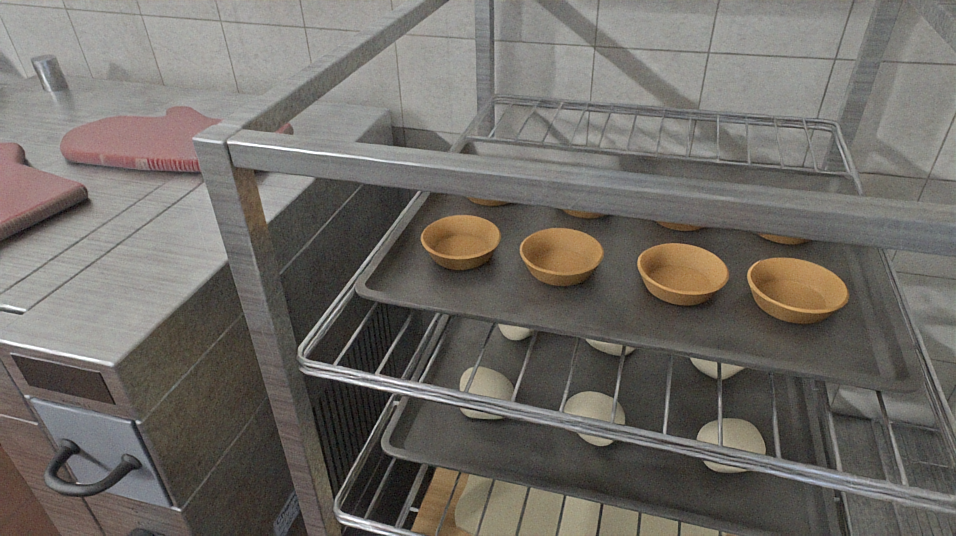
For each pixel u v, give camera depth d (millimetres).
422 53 982
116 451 622
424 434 663
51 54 1191
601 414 631
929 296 968
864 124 861
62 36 1161
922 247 297
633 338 471
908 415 1093
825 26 812
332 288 903
